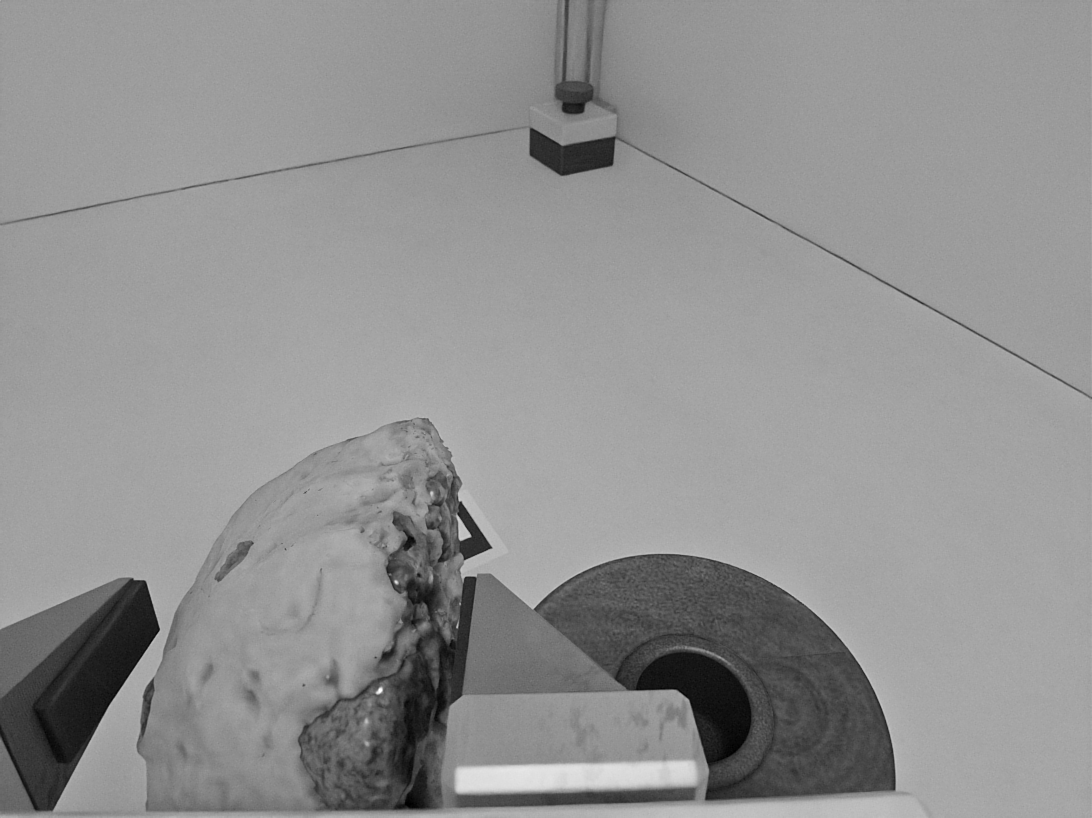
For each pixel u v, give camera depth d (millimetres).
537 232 622
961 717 288
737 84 638
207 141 666
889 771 125
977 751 277
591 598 152
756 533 363
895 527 368
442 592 107
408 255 583
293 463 393
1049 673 304
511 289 545
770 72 602
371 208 652
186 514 362
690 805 56
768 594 153
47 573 330
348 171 720
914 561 351
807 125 587
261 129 685
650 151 775
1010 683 300
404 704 84
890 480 395
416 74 735
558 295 540
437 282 550
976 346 503
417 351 478
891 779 124
